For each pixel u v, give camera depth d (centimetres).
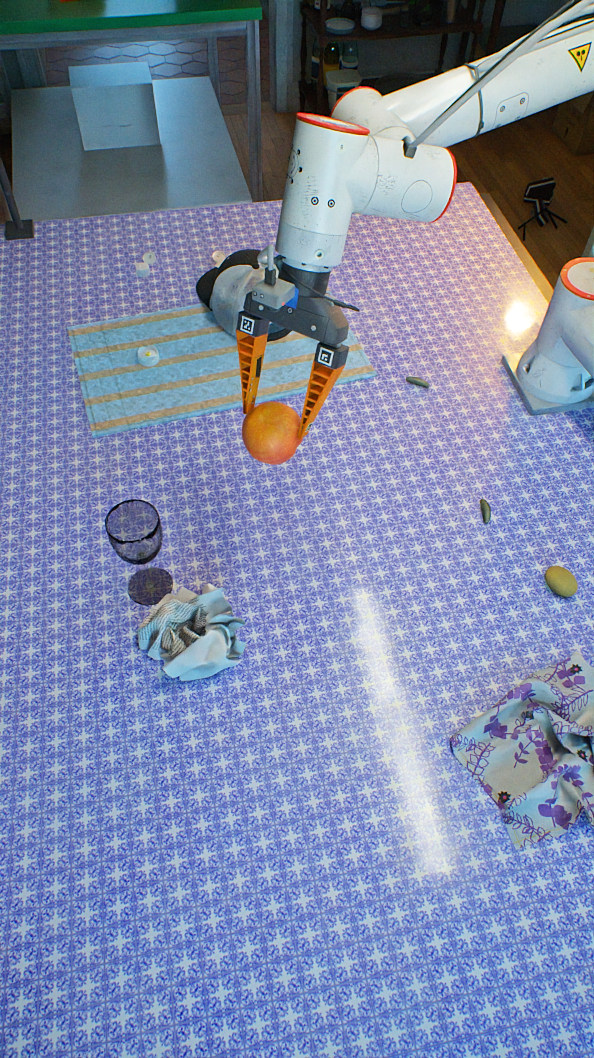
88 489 121.5
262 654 104.0
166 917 84.1
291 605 108.9
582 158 362.9
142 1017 78.6
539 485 123.8
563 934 83.9
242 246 164.2
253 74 257.5
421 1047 77.5
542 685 98.0
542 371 131.2
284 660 103.5
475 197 177.9
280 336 143.9
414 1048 77.4
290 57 366.8
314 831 89.9
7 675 101.5
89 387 135.5
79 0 240.5
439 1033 78.2
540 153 365.5
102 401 133.4
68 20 232.0
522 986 80.9
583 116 352.6
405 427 131.4
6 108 346.1
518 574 112.9
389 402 135.2
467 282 157.6
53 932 83.1
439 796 92.7
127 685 100.9
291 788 92.9
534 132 378.1
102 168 304.8
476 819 91.1
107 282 155.3
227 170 306.0
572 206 337.1
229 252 162.7
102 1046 77.1
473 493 122.5
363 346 144.5
